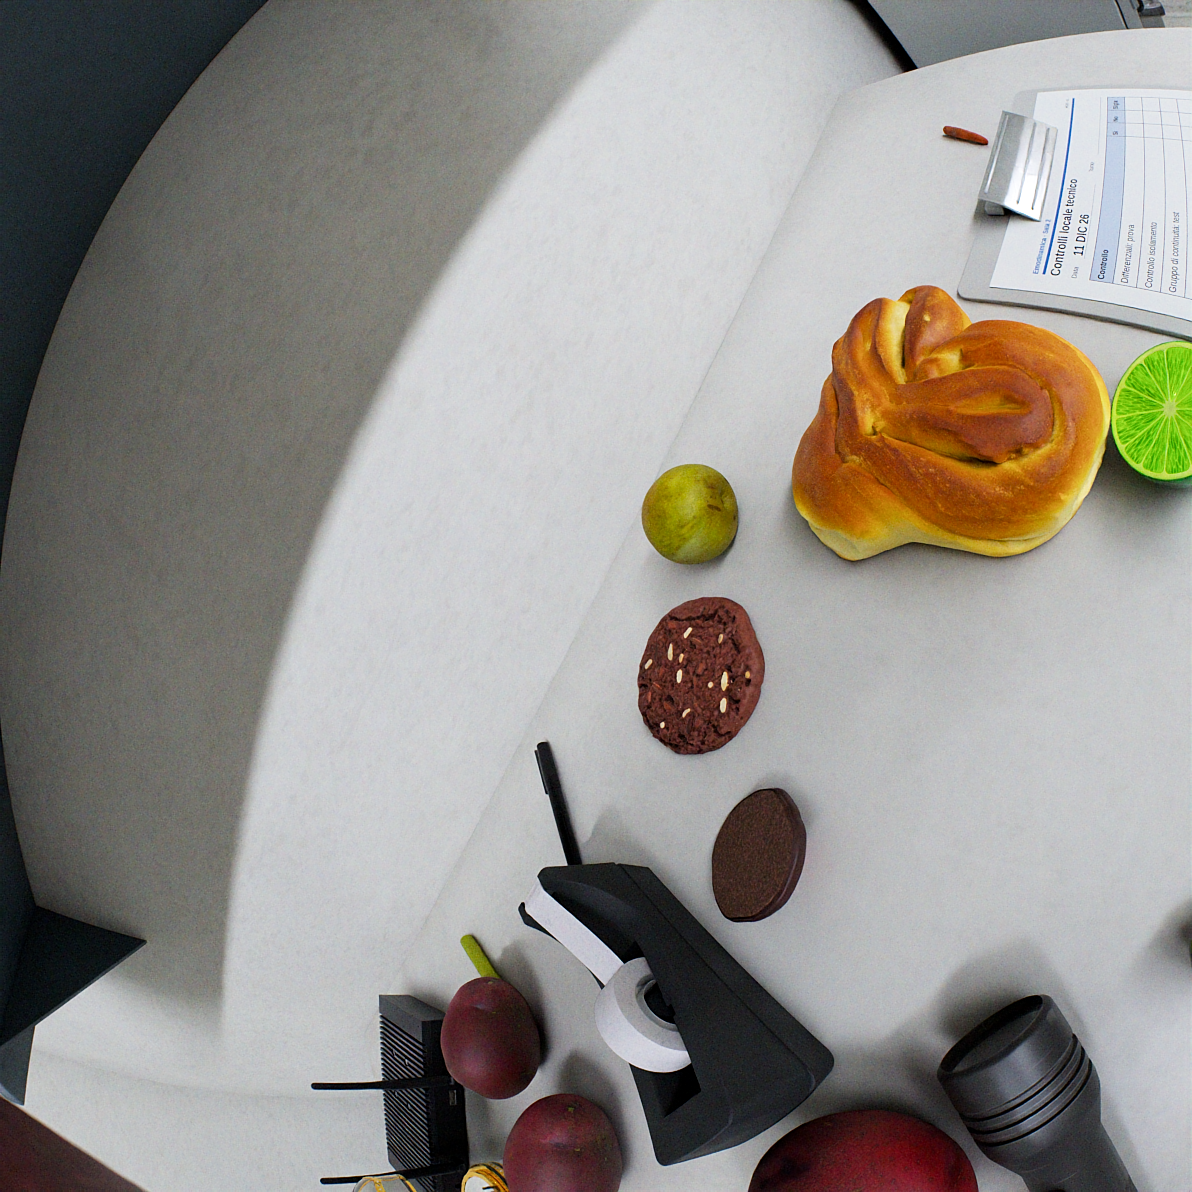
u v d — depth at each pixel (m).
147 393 0.206
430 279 0.258
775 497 0.267
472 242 0.259
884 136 0.254
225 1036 0.371
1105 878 0.082
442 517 0.312
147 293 0.185
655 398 0.349
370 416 0.272
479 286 0.272
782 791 0.189
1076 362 0.108
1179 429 0.079
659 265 0.314
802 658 0.221
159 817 0.277
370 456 0.280
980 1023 0.088
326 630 0.301
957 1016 0.098
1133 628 0.102
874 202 0.254
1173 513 0.093
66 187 0.106
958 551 0.171
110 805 0.254
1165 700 0.085
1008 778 0.126
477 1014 0.229
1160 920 0.058
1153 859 0.070
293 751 0.315
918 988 0.116
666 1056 0.135
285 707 0.303
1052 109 0.125
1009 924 0.102
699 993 0.153
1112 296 0.114
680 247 0.315
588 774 0.316
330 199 0.214
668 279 0.320
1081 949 0.077
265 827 0.322
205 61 0.133
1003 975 0.094
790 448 0.268
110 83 0.085
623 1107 0.177
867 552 0.195
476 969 0.331
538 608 0.365
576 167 0.264
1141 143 0.080
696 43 0.250
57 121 0.072
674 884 0.229
